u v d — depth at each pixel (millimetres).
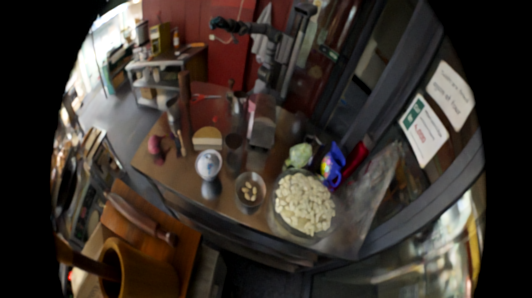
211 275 421
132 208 307
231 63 1394
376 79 1398
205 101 666
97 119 1032
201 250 440
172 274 291
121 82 1468
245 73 1552
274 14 971
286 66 923
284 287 1170
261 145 596
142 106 1513
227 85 1633
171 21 910
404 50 264
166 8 718
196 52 1109
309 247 498
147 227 310
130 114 1378
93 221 567
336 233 556
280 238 485
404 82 385
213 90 726
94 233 130
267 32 590
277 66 951
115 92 1351
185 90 451
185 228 393
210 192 477
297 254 851
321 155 722
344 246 541
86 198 396
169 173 453
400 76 377
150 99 1467
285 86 979
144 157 437
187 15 914
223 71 1482
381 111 619
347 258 521
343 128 2291
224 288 1034
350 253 535
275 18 1006
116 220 291
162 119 542
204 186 478
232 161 518
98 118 1051
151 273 185
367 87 1566
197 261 409
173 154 488
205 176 426
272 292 1127
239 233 807
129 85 1655
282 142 677
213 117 601
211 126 600
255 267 1180
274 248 829
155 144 419
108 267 88
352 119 2089
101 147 639
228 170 532
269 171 583
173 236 337
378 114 650
